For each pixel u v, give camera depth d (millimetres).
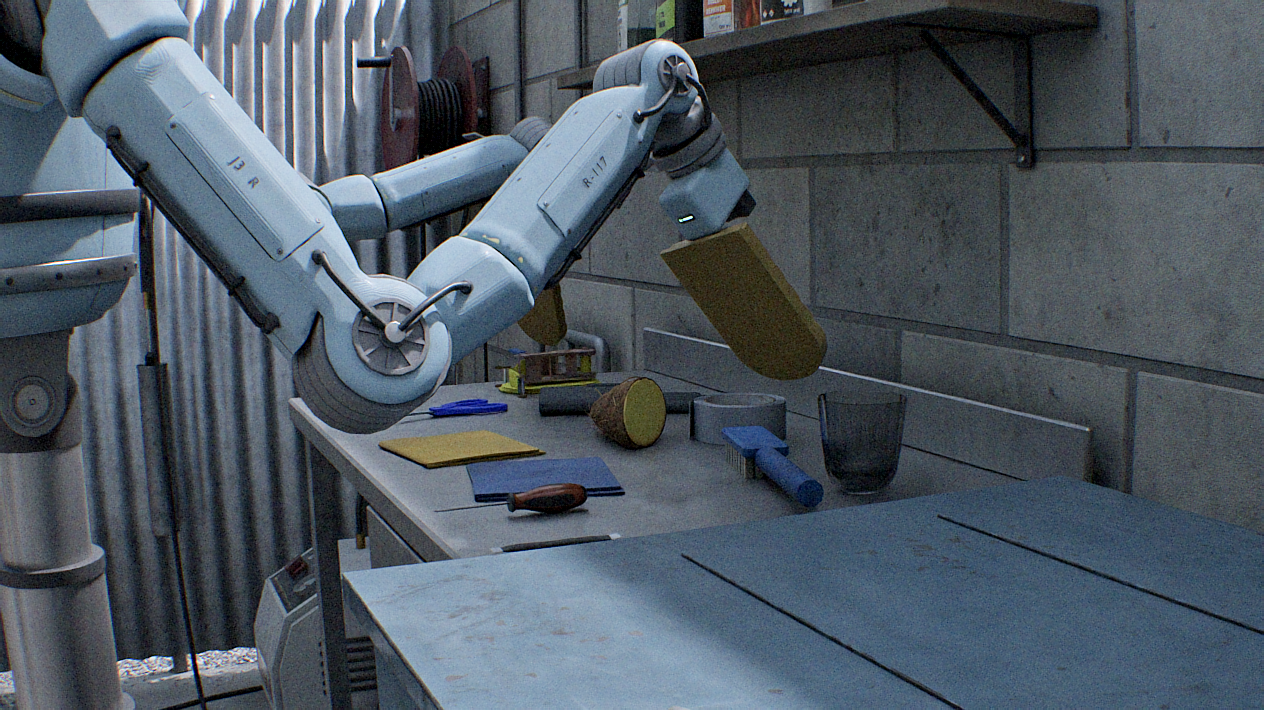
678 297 2104
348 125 3092
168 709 2873
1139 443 1179
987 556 878
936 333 1477
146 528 3029
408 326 902
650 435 1507
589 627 756
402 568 880
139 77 852
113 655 1198
